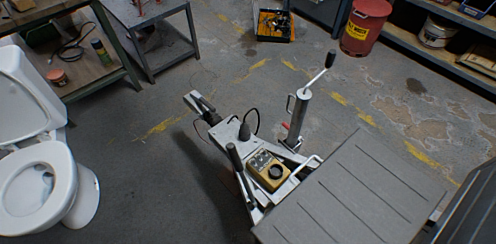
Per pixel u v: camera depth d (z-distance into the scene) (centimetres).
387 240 67.5
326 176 78.4
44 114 117.1
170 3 176.8
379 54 222.4
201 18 255.1
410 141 171.3
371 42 208.0
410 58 219.2
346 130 176.8
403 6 232.8
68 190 110.7
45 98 119.2
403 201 73.7
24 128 117.4
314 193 75.4
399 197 74.4
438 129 176.7
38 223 102.6
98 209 146.6
